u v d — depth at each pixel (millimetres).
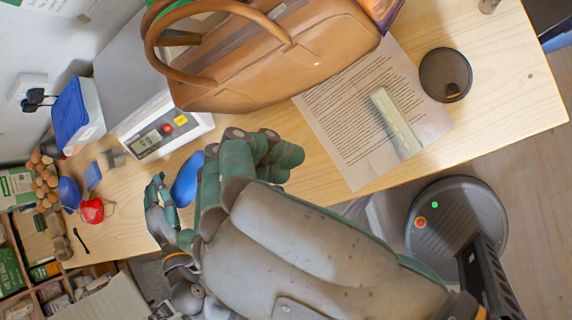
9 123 844
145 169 768
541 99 377
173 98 421
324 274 102
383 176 513
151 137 655
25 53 583
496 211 990
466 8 409
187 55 404
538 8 445
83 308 1547
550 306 1085
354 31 367
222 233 118
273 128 591
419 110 472
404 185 1352
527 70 381
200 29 597
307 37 341
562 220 1032
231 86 399
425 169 480
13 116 816
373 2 349
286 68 392
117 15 643
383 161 510
